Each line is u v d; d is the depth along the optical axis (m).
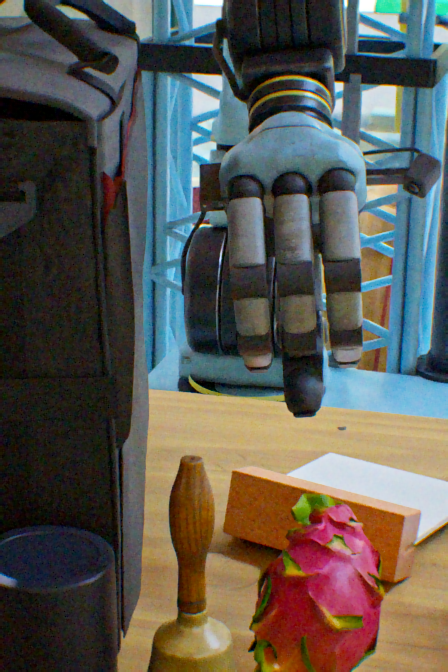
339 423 1.258
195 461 0.782
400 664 0.892
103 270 0.816
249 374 1.562
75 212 0.799
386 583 0.989
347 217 0.938
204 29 1.577
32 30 1.004
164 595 0.968
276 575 0.854
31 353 0.826
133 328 0.828
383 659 0.897
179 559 0.799
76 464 0.849
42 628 0.772
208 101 7.453
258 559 1.019
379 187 2.701
